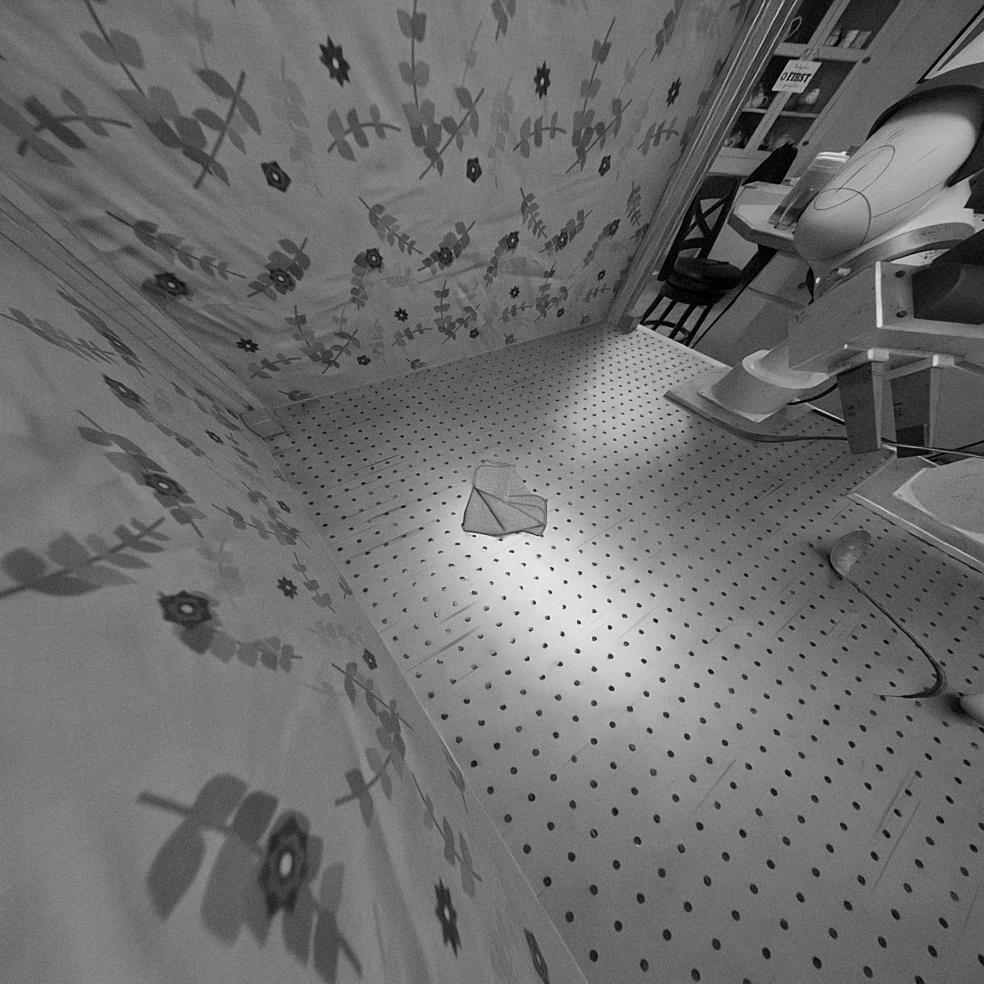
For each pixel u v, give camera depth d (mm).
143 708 88
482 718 257
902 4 1995
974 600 344
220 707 107
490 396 515
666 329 2445
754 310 1340
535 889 205
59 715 72
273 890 84
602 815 227
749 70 356
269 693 130
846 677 291
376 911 105
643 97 353
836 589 343
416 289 417
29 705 69
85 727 75
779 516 399
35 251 219
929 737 266
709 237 1616
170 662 103
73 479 121
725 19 328
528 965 150
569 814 226
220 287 311
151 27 188
